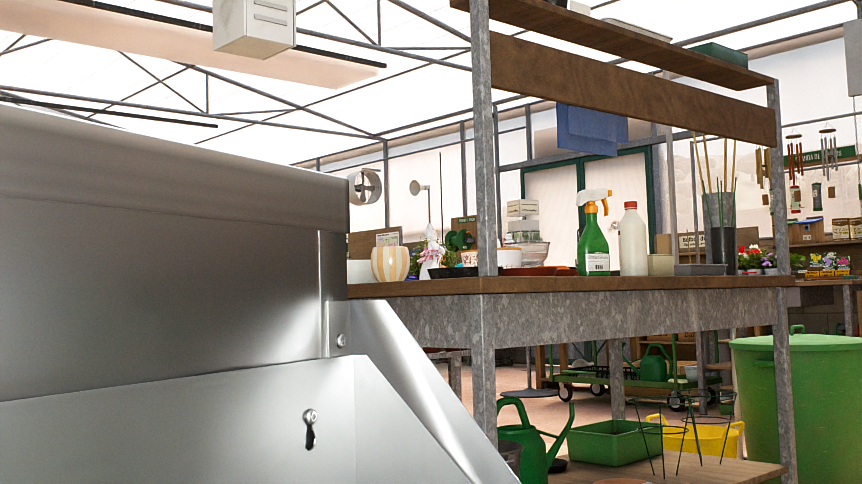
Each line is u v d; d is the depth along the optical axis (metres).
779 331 2.585
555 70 1.898
